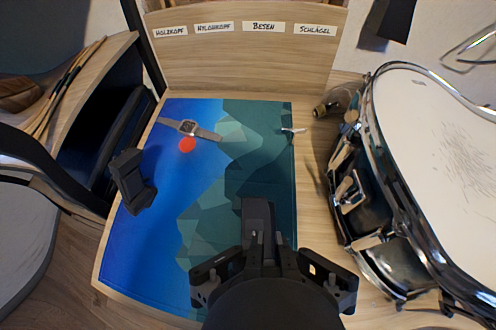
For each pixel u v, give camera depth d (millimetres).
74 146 459
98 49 415
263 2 295
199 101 453
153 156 371
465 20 284
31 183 681
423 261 124
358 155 231
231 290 70
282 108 426
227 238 281
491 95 402
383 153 170
